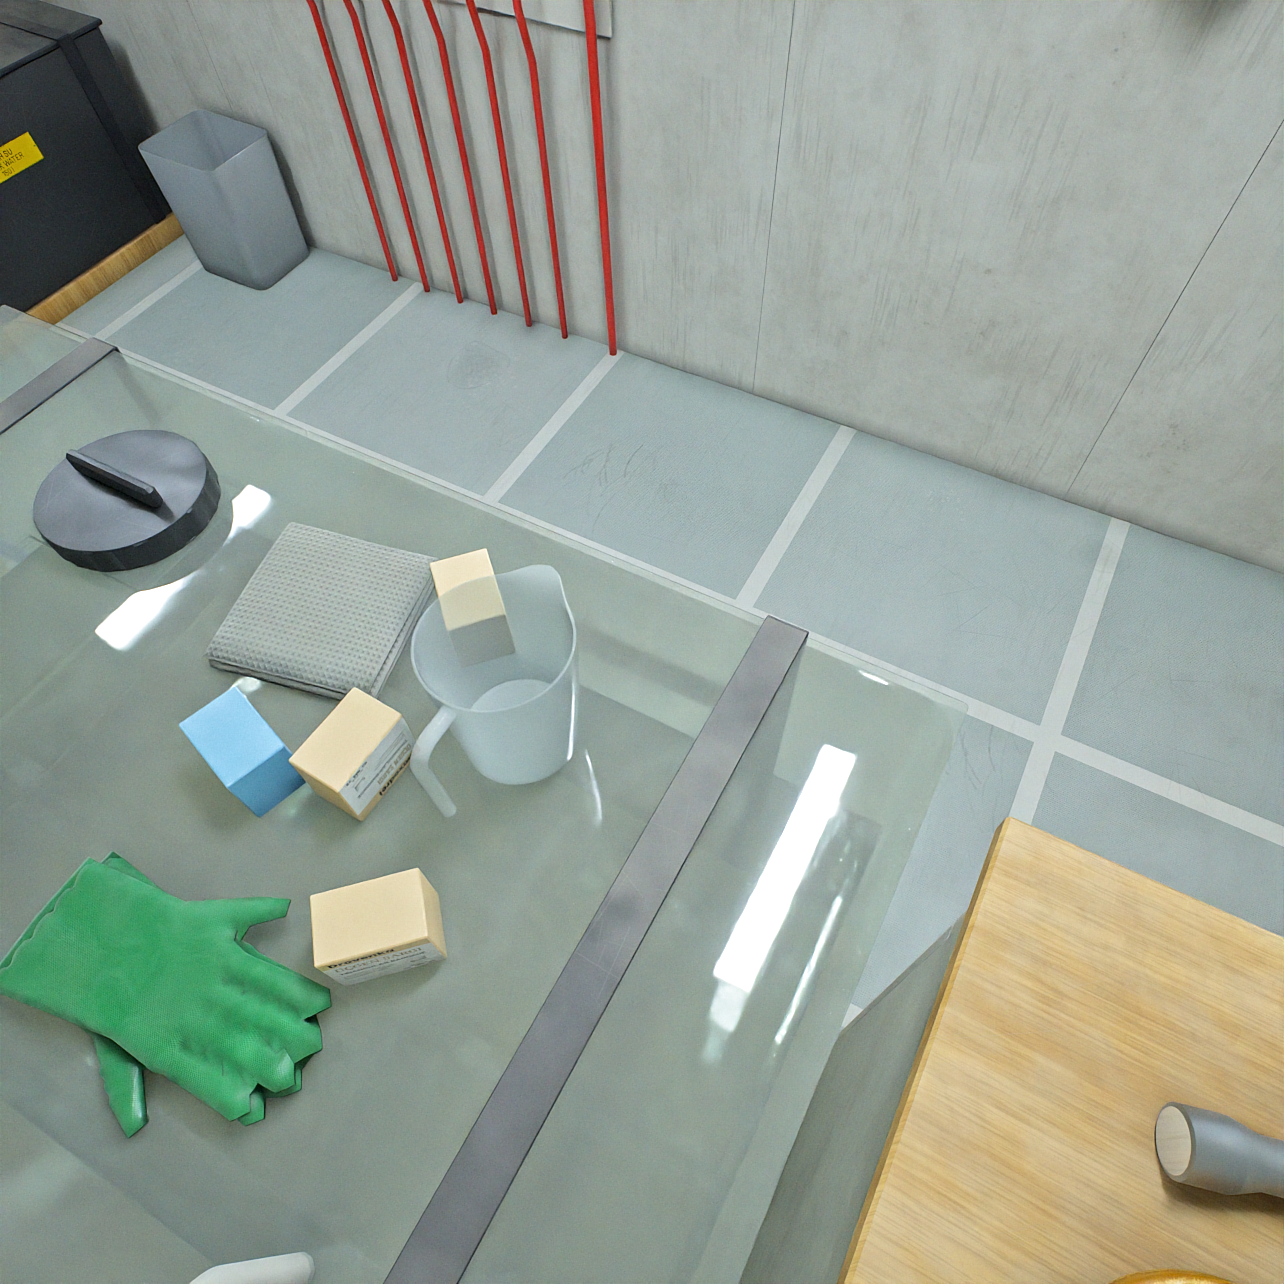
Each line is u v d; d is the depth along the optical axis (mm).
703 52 1573
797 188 1682
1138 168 1387
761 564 1862
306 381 2214
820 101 1540
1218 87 1267
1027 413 1816
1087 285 1560
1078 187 1447
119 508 808
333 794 637
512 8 1673
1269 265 1404
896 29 1401
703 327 2059
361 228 2370
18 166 2144
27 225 2212
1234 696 1665
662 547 1892
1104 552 1860
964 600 1799
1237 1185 478
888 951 1424
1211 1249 490
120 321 2363
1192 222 1408
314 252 2516
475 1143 548
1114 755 1604
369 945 559
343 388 2195
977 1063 542
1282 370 1514
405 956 583
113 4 2191
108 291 2435
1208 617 1763
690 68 1606
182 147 2298
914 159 1538
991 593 1807
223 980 584
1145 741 1617
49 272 2301
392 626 746
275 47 2041
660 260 1970
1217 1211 499
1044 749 1614
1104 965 571
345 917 569
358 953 557
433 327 2318
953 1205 502
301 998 574
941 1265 487
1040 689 1682
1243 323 1486
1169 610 1775
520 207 2048
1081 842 1516
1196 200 1383
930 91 1444
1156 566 1836
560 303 2188
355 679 717
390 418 2131
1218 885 1471
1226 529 1799
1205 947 576
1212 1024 551
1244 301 1460
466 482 2009
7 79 2059
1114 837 1519
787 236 1771
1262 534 1769
